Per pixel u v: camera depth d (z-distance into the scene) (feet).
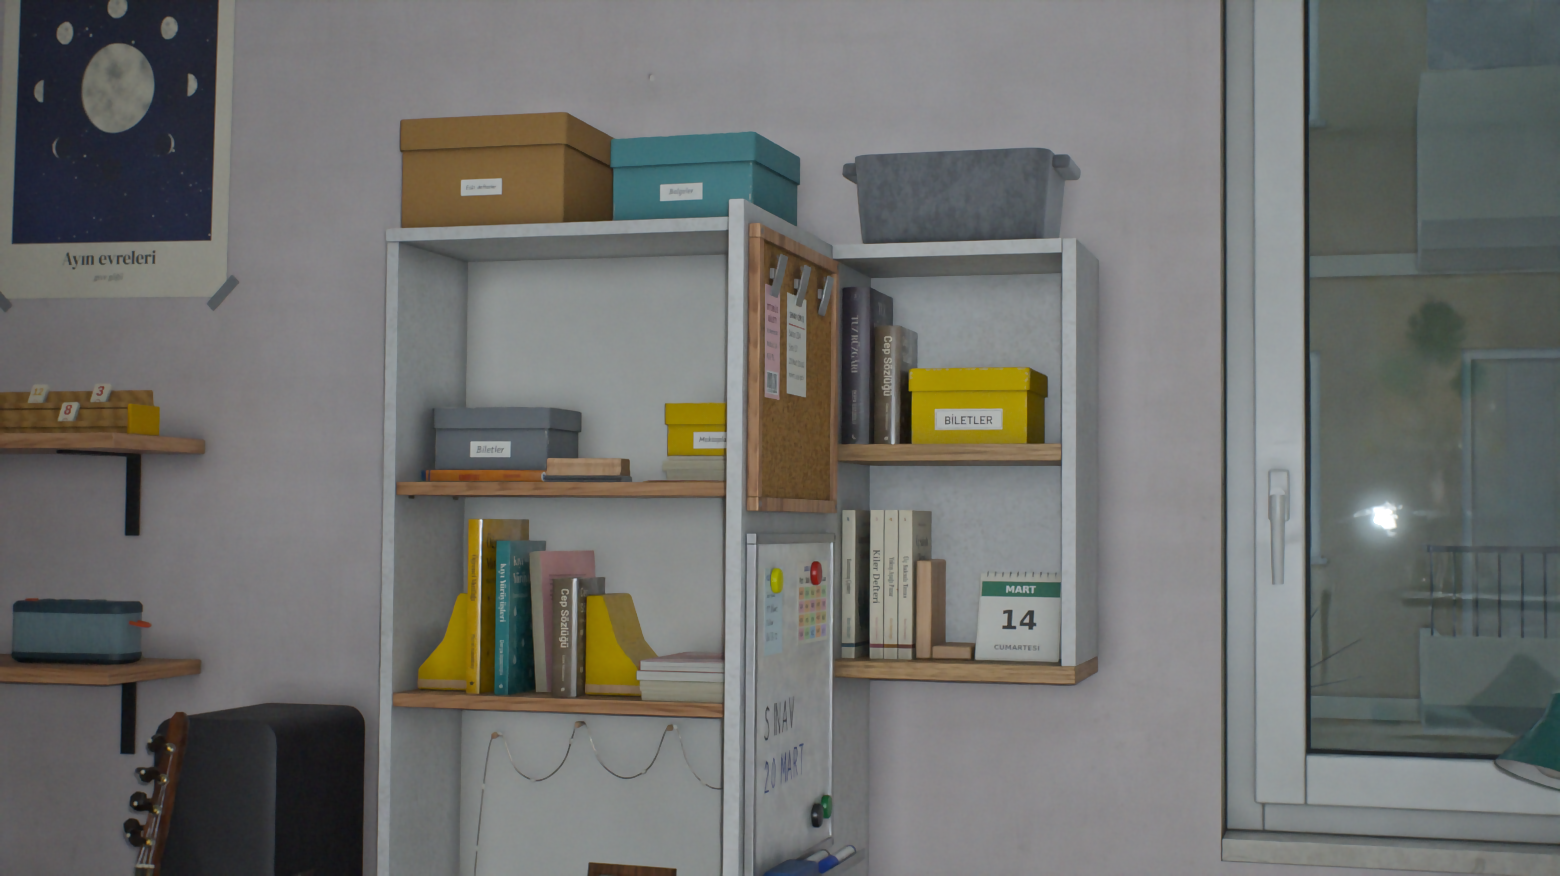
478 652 9.310
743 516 7.598
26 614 10.159
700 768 9.678
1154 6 9.317
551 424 9.472
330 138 10.425
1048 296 9.317
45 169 10.872
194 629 10.518
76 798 10.664
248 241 10.528
